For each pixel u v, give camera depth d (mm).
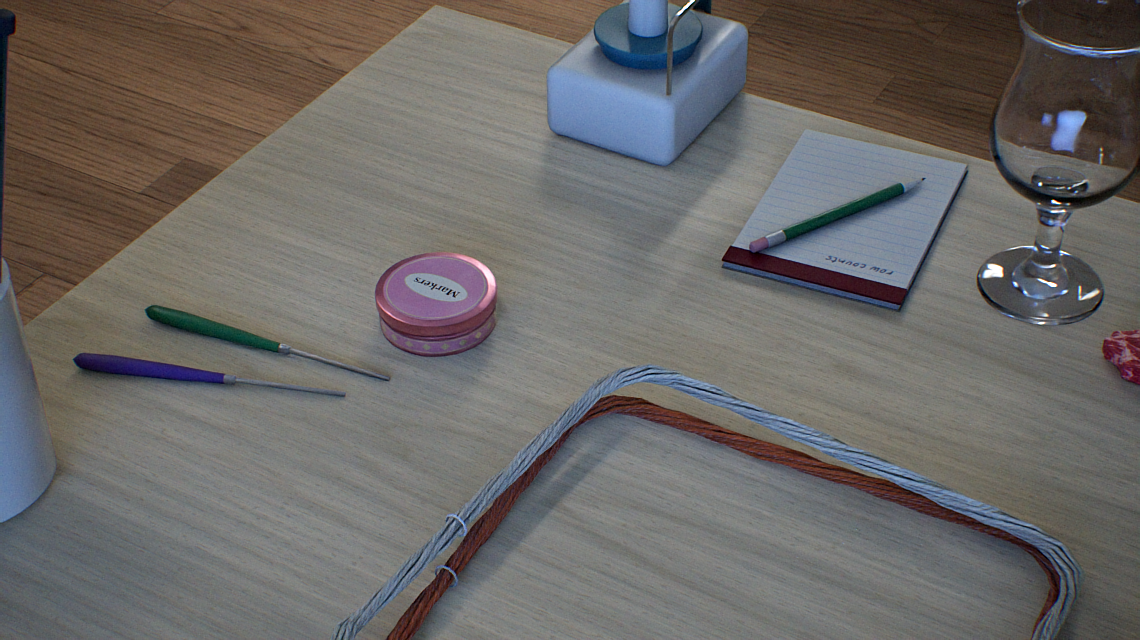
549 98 1138
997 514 858
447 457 925
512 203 1099
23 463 883
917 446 927
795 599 847
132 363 973
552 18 2760
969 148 2469
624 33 1131
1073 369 972
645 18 1119
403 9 2787
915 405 951
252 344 992
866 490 895
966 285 1030
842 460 897
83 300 1030
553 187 1111
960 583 853
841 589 851
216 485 911
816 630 832
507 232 1076
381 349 993
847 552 870
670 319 1010
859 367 976
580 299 1025
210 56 2685
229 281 1042
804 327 1003
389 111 1181
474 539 866
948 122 2520
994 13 2753
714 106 1153
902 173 1107
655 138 1111
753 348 989
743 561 866
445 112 1179
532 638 830
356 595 852
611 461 921
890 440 931
